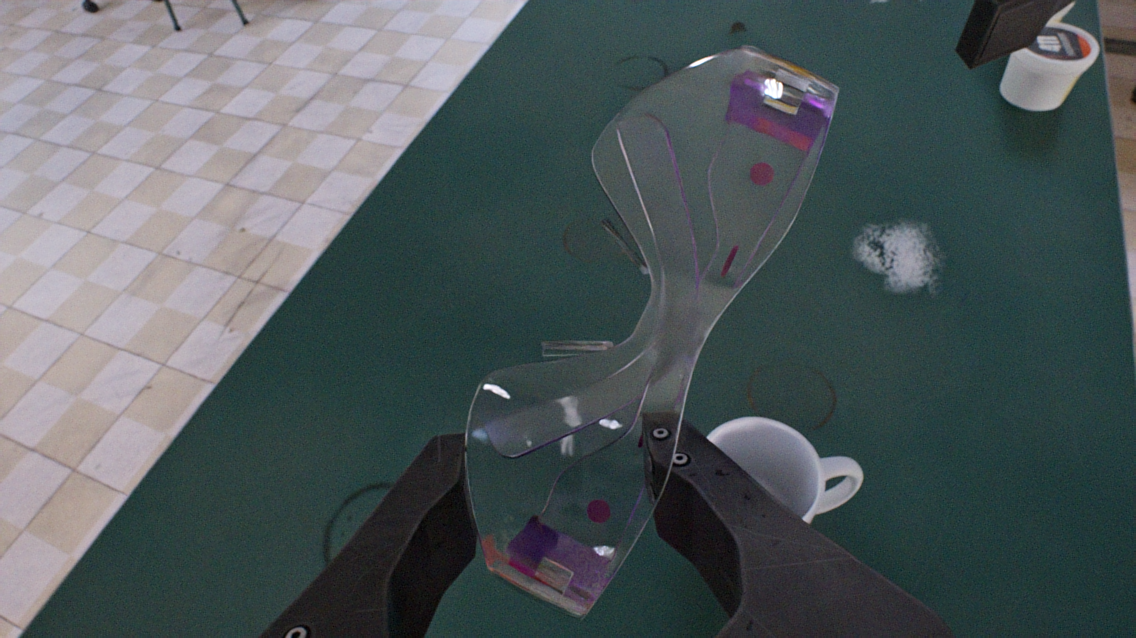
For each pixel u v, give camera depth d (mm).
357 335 641
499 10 2570
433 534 156
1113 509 476
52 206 2114
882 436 528
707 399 564
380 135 2161
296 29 2641
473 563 500
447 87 2288
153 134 2299
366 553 143
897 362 567
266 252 1885
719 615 461
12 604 1336
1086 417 520
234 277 1838
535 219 713
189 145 2237
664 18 928
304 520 533
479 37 2464
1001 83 764
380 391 600
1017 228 642
